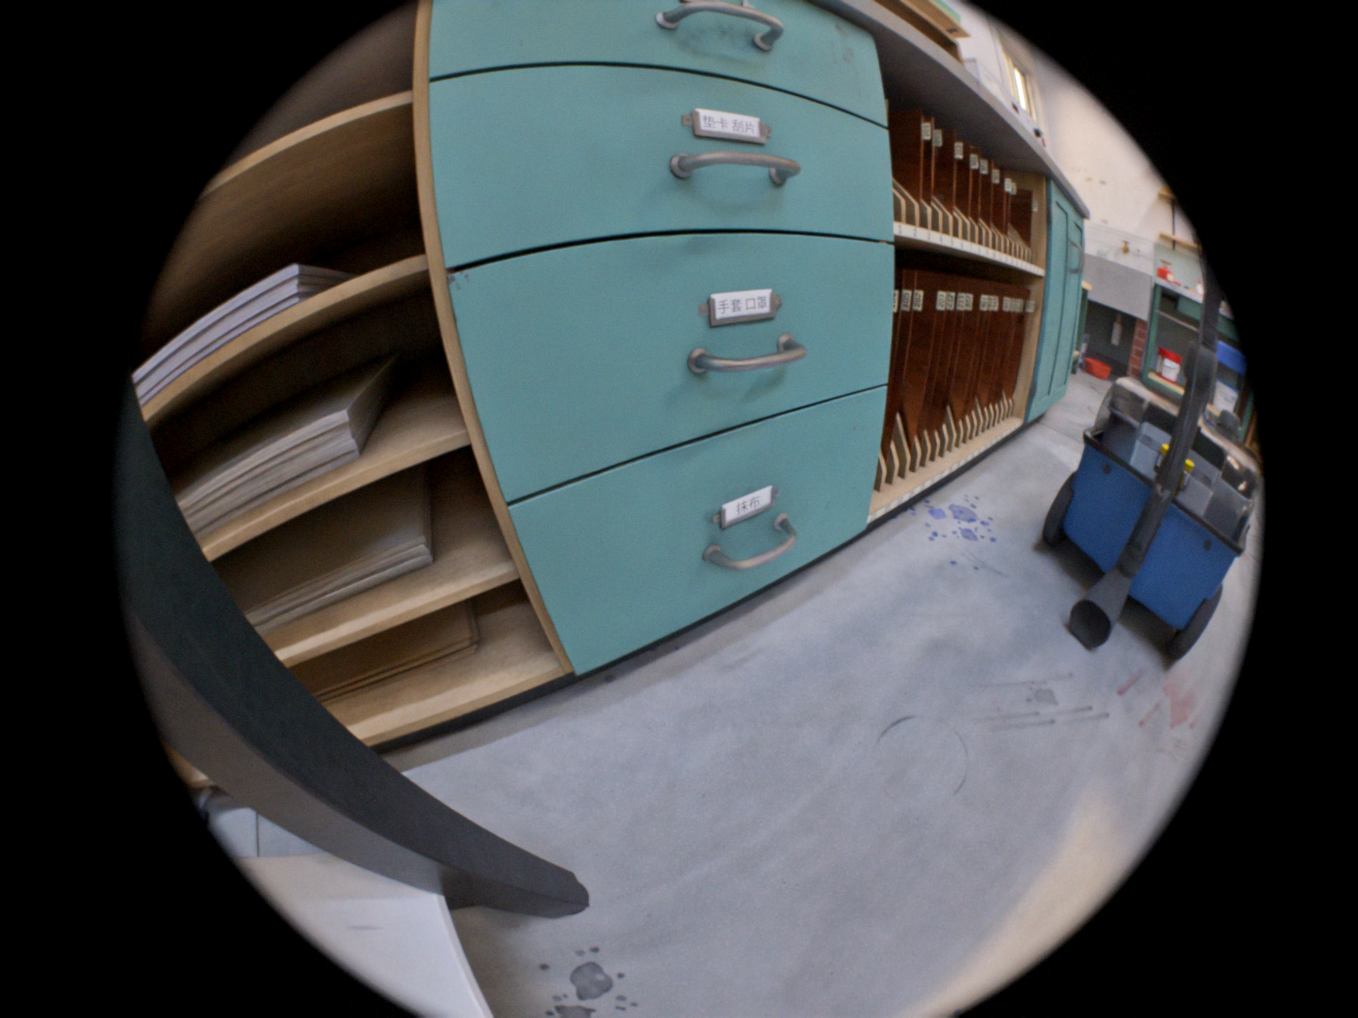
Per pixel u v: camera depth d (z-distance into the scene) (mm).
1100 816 227
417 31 103
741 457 414
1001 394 844
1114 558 458
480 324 242
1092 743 317
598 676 553
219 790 256
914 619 577
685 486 395
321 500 248
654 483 376
